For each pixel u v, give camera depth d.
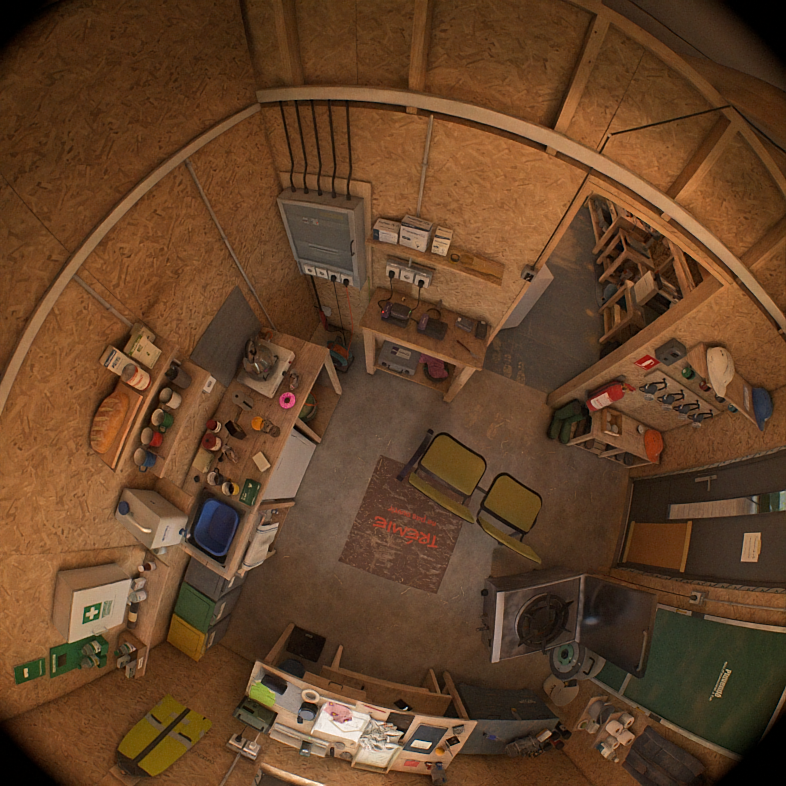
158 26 0.259
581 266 3.427
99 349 0.750
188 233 0.978
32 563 0.447
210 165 0.890
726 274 0.698
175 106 0.562
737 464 1.136
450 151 0.965
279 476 1.760
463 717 1.129
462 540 2.215
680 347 1.186
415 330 1.917
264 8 0.473
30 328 0.427
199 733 0.690
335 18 0.539
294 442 1.848
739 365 0.989
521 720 1.140
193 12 0.303
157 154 0.631
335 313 2.634
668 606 1.117
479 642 1.868
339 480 2.371
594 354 2.903
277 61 0.745
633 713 0.768
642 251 2.657
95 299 0.668
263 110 0.942
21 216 0.284
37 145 0.217
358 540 2.198
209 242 1.125
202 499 1.481
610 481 2.387
